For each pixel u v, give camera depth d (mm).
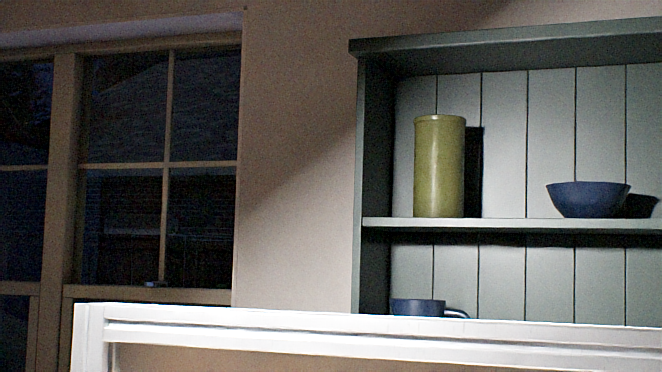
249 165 2059
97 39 2409
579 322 1722
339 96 1991
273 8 2075
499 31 1618
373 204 1783
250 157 2060
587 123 1753
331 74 2004
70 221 2445
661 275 1675
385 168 1857
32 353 2424
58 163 2448
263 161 2046
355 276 1708
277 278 2005
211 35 2305
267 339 914
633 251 1698
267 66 2066
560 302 1739
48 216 2444
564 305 1736
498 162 1811
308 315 902
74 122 2463
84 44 2454
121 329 972
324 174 1987
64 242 2421
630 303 1691
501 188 1804
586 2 1808
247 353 984
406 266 1862
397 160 1892
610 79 1745
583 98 1760
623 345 801
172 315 953
